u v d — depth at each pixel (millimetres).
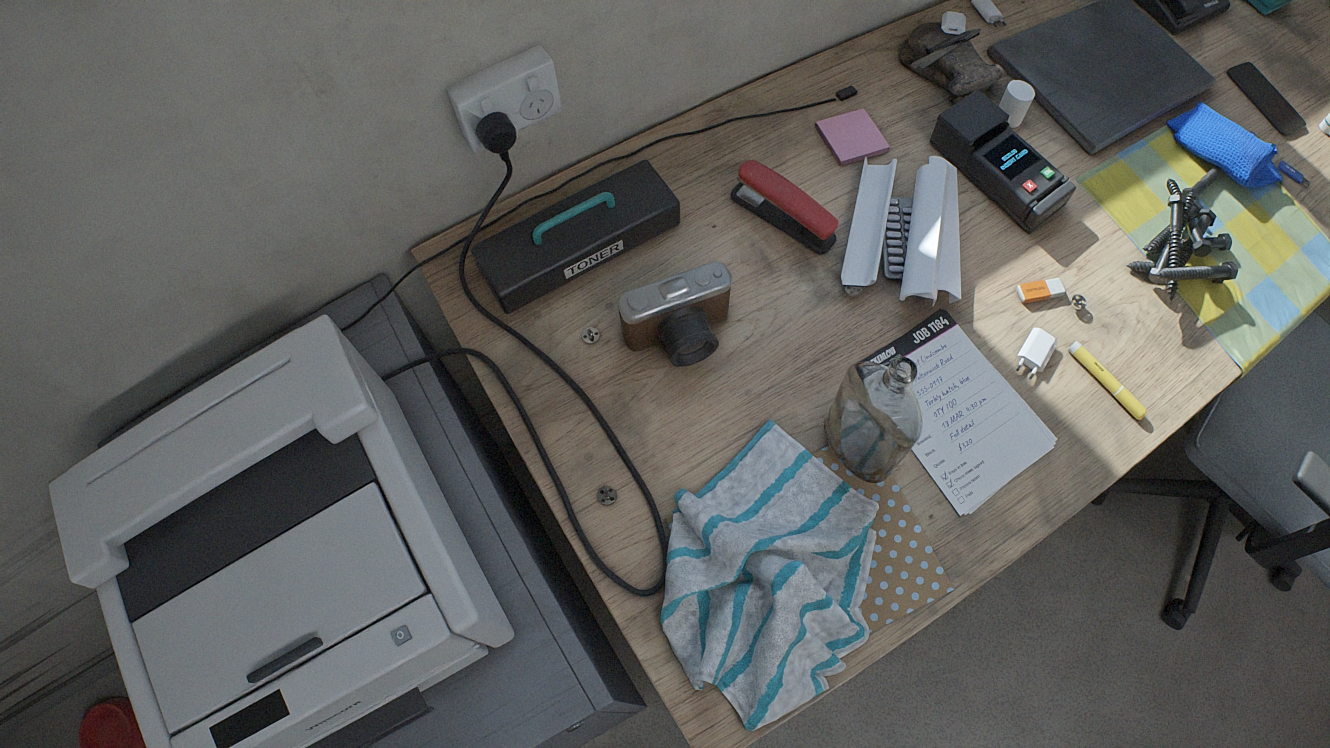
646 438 879
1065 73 1050
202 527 711
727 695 766
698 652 777
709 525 784
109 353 839
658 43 946
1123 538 1539
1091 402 876
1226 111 1055
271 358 732
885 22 1149
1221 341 900
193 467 690
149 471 690
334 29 686
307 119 756
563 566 1471
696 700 769
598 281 958
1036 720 1409
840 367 904
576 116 982
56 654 1314
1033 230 960
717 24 970
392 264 1023
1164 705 1400
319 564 692
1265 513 1097
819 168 1015
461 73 822
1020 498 836
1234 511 1445
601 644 1198
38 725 1440
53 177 619
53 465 922
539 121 903
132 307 809
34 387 800
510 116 870
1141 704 1405
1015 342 909
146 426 709
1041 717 1411
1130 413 869
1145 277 940
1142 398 875
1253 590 1475
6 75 515
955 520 830
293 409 710
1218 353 895
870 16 1118
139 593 686
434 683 787
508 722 793
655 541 834
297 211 851
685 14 926
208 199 760
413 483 728
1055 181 946
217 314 904
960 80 1018
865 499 830
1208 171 1007
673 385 902
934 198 932
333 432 714
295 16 650
